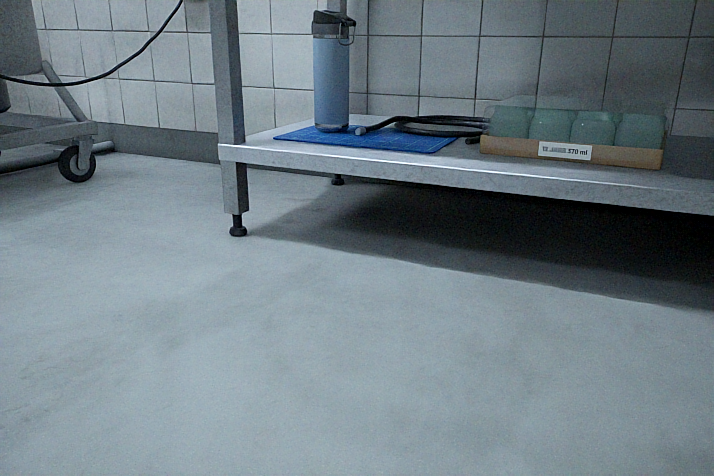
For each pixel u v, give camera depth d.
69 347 0.836
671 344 0.854
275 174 1.820
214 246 1.220
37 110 2.227
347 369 0.784
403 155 1.118
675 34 1.317
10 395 0.729
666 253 1.198
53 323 0.903
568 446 0.645
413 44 1.563
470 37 1.498
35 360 0.804
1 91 1.561
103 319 0.915
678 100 1.352
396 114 1.641
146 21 1.899
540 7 1.412
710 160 1.084
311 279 1.063
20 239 1.253
